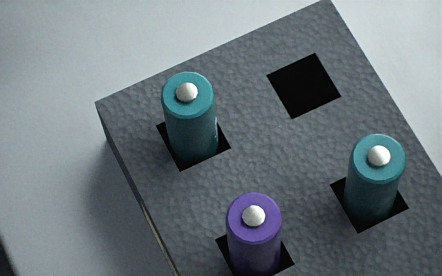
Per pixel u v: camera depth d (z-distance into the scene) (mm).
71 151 438
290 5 462
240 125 403
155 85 411
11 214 428
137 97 409
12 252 422
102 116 407
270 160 397
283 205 390
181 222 388
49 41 459
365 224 390
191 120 368
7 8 467
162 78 412
